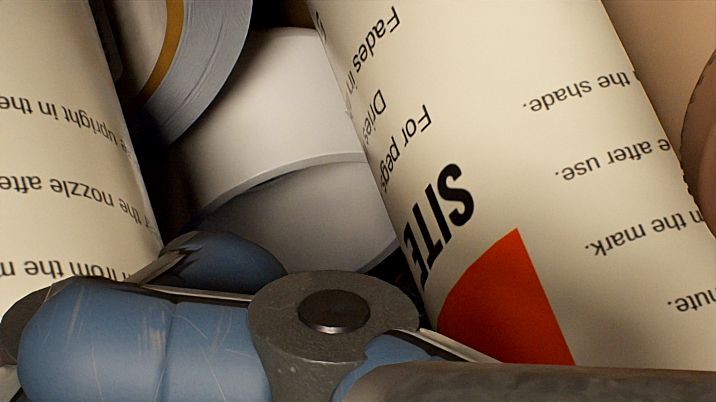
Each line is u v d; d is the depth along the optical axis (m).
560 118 0.312
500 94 0.318
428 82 0.327
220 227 0.419
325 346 0.174
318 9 0.360
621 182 0.304
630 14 0.206
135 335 0.177
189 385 0.176
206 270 0.205
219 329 0.177
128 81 0.339
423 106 0.327
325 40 0.361
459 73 0.323
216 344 0.176
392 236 0.407
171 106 0.343
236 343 0.176
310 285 0.183
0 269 0.254
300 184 0.426
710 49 0.190
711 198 0.201
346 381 0.172
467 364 0.059
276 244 0.420
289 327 0.176
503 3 0.325
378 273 0.507
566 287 0.299
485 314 0.309
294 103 0.376
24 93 0.275
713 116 0.190
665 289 0.293
